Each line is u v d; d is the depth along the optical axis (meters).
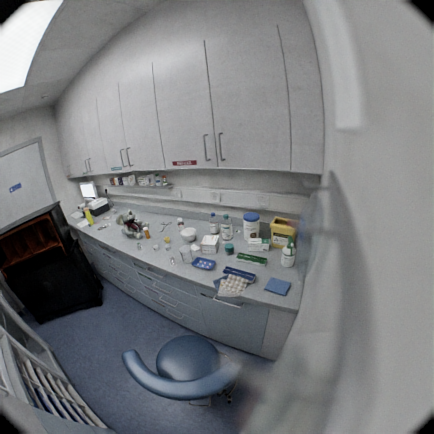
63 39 0.448
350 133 0.175
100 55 0.855
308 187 0.311
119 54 0.800
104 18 0.459
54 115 1.573
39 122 1.400
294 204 1.088
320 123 0.586
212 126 0.806
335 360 0.071
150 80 0.808
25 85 0.648
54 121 1.608
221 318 1.073
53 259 1.347
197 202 1.514
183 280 0.989
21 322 0.790
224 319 1.063
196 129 0.849
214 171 1.306
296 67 0.509
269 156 0.756
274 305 0.749
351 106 0.141
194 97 0.766
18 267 1.191
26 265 1.236
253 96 0.654
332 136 0.360
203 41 0.587
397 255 0.059
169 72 0.742
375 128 0.091
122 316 1.658
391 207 0.073
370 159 0.110
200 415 0.780
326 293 0.226
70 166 1.778
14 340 0.473
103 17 0.444
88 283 1.652
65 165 1.865
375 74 0.064
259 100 0.652
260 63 0.561
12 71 0.345
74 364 1.012
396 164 0.065
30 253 1.209
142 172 1.664
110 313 1.681
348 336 0.069
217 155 0.869
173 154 0.984
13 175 1.249
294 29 0.408
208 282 0.920
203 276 0.963
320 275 0.341
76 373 0.929
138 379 0.541
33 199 1.593
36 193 1.624
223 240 1.257
